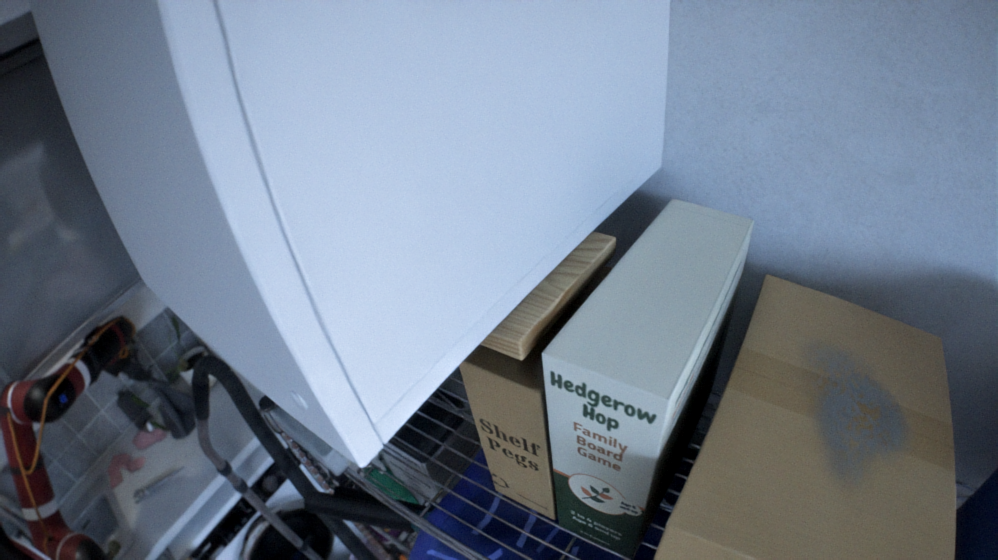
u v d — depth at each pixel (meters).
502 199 0.253
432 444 0.643
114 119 0.138
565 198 0.318
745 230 0.394
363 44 0.135
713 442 0.294
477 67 0.193
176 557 1.016
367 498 0.631
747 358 0.348
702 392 0.448
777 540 0.240
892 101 0.311
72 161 0.670
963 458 0.487
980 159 0.289
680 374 0.271
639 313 0.312
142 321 1.272
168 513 1.053
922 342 0.354
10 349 0.628
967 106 0.269
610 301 0.322
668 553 0.277
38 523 0.573
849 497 0.255
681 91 0.417
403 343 0.221
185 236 0.162
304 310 0.161
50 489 0.631
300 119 0.128
